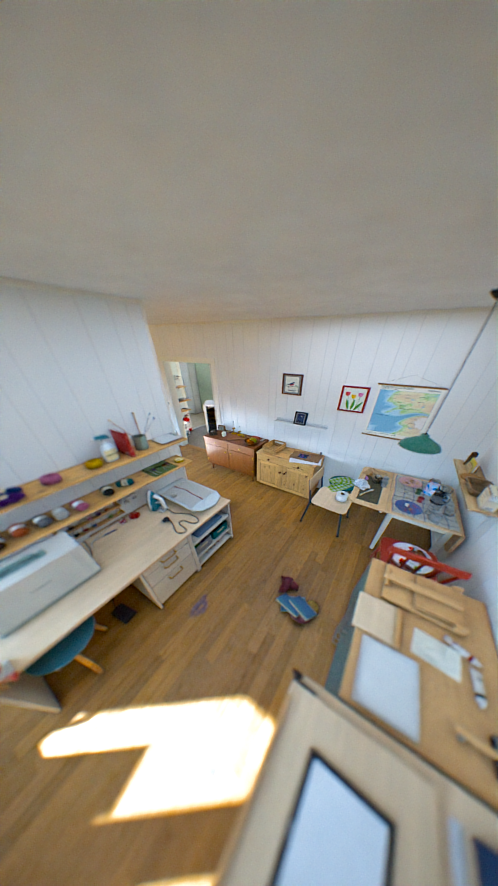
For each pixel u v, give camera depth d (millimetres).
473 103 244
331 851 599
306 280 922
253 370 2717
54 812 965
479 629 1099
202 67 213
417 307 1569
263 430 3139
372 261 708
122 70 216
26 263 743
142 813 964
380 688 907
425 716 841
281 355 2439
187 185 373
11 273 851
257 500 2898
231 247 611
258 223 489
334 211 443
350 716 830
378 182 363
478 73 217
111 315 1267
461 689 907
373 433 2359
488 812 660
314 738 774
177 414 4040
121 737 1149
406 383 1986
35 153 311
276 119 262
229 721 1200
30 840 910
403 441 1602
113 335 1307
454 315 1620
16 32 190
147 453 1526
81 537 1566
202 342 2889
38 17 181
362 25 185
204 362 3043
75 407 1274
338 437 2602
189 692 1299
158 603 1643
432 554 1743
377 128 273
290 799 670
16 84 228
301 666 1407
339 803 661
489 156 312
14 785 1023
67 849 895
